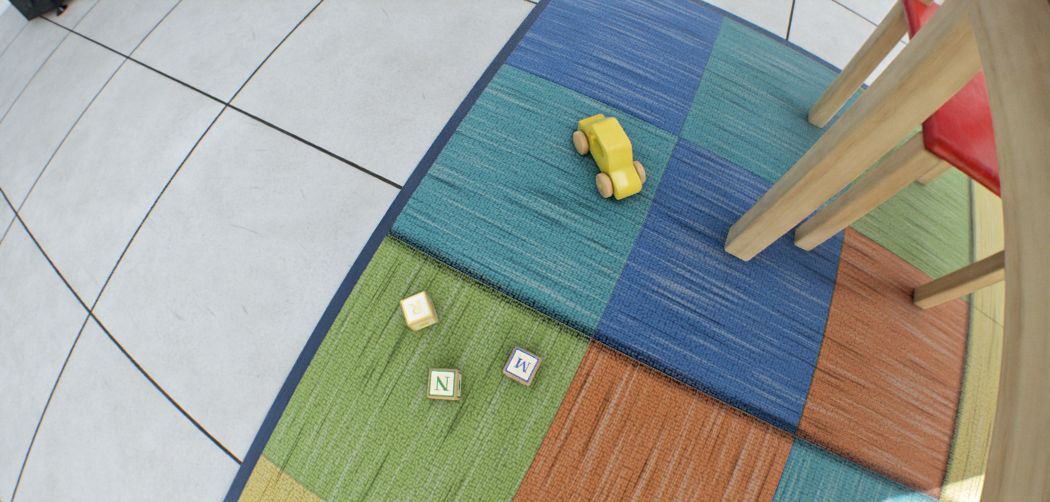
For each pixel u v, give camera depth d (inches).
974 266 16.52
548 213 22.65
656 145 24.12
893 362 19.84
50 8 31.09
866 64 19.13
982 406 18.65
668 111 24.96
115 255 22.02
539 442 18.94
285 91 25.89
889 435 18.51
